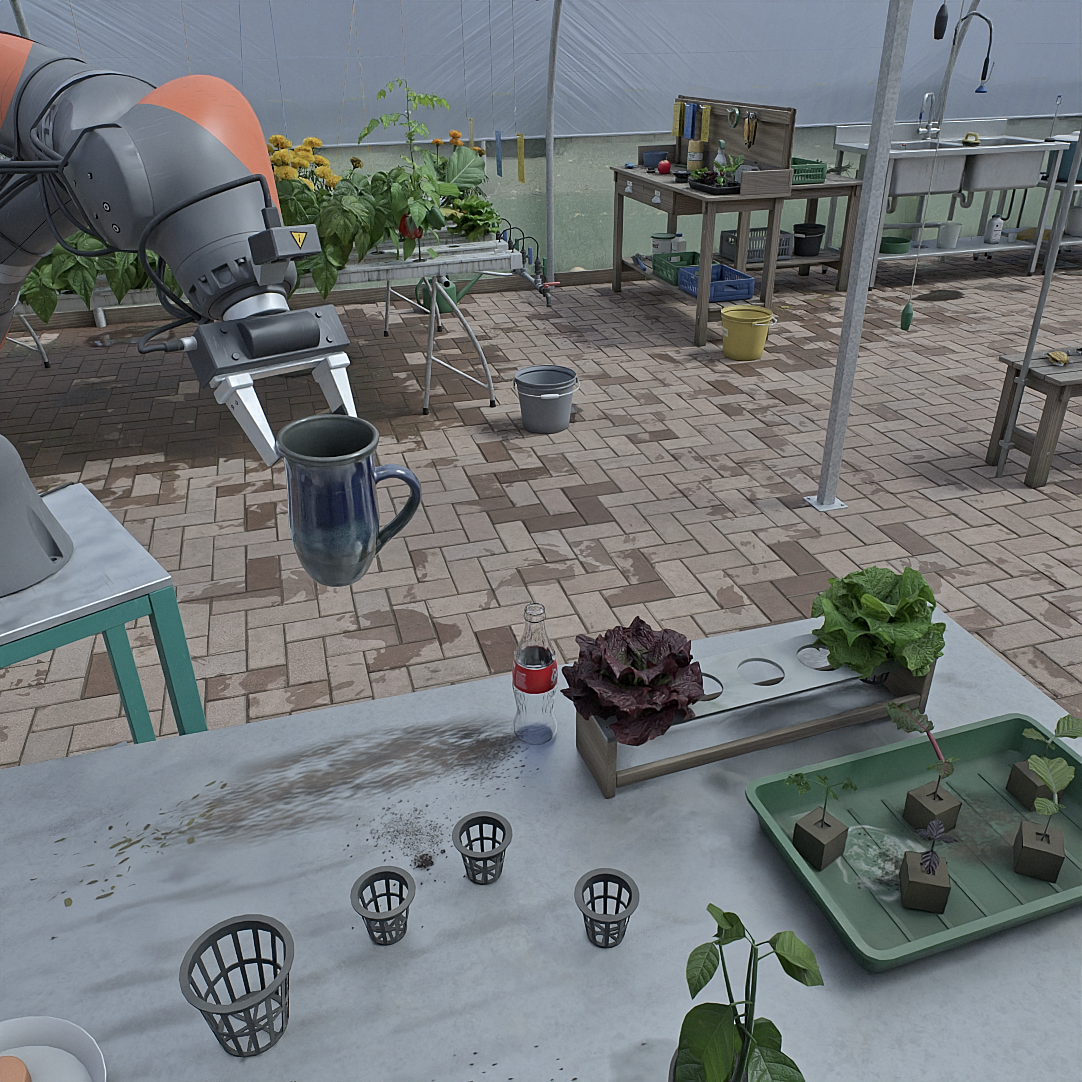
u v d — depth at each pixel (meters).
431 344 4.214
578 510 3.454
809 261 6.235
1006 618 2.776
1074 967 0.793
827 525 3.319
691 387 4.660
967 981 0.783
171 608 1.413
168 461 3.924
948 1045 0.733
